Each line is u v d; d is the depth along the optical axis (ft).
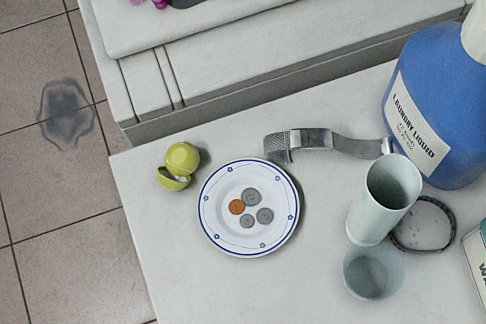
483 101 1.971
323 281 2.451
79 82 6.083
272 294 2.445
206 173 2.601
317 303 2.428
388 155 1.932
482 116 2.011
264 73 2.736
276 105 2.674
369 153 2.572
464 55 1.898
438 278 2.434
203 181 2.591
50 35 6.246
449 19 2.867
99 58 2.777
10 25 6.300
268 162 2.548
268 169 2.543
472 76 1.914
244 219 2.514
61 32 6.250
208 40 2.778
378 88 2.675
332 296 2.433
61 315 5.443
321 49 2.741
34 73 6.133
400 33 2.819
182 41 2.783
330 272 2.460
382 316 2.402
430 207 2.516
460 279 2.429
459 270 2.439
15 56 6.197
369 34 2.752
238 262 2.488
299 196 2.554
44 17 6.309
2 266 5.592
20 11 6.342
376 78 2.689
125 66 2.760
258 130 2.645
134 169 2.620
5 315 5.466
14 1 6.379
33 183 5.805
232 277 2.472
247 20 2.798
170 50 2.773
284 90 2.969
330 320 2.407
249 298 2.445
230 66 2.737
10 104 6.048
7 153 5.902
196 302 2.450
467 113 2.018
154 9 2.746
